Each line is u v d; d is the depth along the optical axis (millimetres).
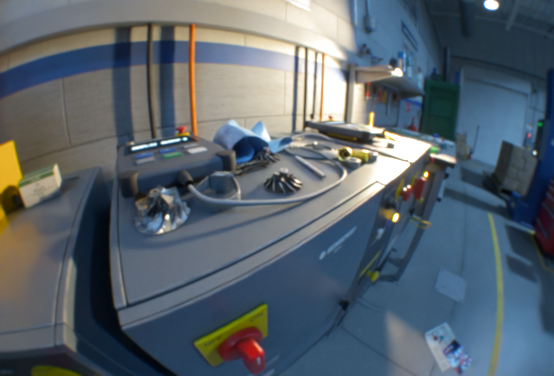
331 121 798
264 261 166
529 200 1228
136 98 469
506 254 997
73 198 235
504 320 481
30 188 181
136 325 93
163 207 201
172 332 115
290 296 215
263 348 234
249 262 164
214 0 489
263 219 224
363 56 1132
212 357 150
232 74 641
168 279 135
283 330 251
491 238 1274
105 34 333
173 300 119
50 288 86
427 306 859
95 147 427
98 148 434
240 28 544
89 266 166
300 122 933
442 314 766
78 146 390
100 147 438
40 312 61
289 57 767
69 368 51
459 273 1023
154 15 368
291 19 702
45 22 169
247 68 669
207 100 618
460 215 1773
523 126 2868
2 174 144
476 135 4167
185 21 431
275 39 674
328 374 612
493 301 663
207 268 152
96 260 198
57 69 275
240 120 726
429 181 900
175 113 564
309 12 743
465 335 563
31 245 117
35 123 273
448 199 2173
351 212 246
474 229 1479
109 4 273
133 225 195
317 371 634
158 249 166
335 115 1101
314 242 204
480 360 363
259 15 562
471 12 2258
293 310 240
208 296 129
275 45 705
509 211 1616
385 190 331
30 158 283
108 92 407
